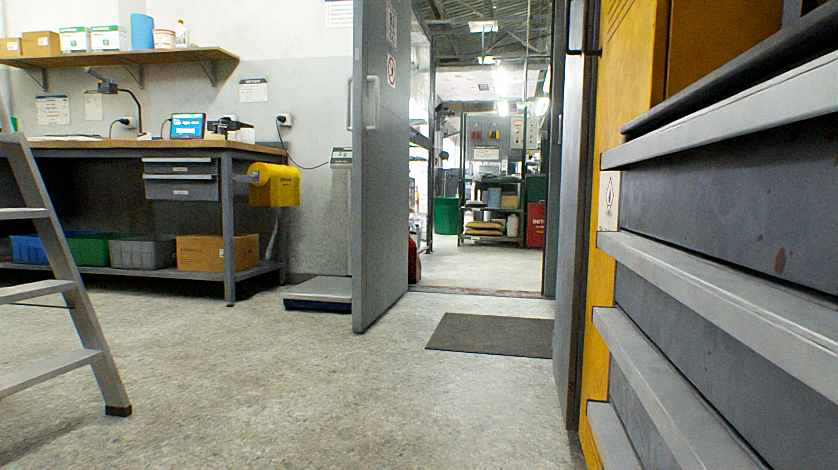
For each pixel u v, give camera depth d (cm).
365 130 197.1
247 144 248.9
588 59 102.0
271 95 295.4
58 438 114.4
